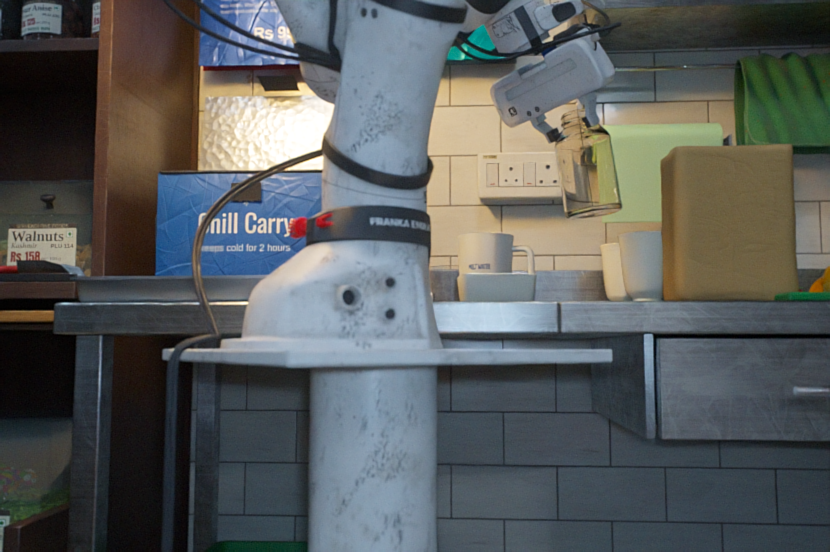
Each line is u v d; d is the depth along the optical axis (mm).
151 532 1389
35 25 1442
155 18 1419
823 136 1419
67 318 1014
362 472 741
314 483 770
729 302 957
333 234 766
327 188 801
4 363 1569
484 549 1488
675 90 1539
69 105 1608
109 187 1235
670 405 962
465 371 1519
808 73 1430
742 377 959
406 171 787
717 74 1536
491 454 1502
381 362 624
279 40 1538
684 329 957
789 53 1456
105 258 1220
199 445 1473
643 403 998
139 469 1340
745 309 954
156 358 1414
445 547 1493
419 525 756
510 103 1191
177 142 1520
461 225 1545
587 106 1108
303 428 1532
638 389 1028
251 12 1547
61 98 1610
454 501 1499
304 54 800
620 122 1540
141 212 1353
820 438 947
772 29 1445
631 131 1440
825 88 1428
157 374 1418
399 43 743
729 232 1039
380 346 721
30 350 1568
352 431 746
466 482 1501
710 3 1344
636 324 962
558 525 1482
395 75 762
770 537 1453
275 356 601
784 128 1423
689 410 960
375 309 748
